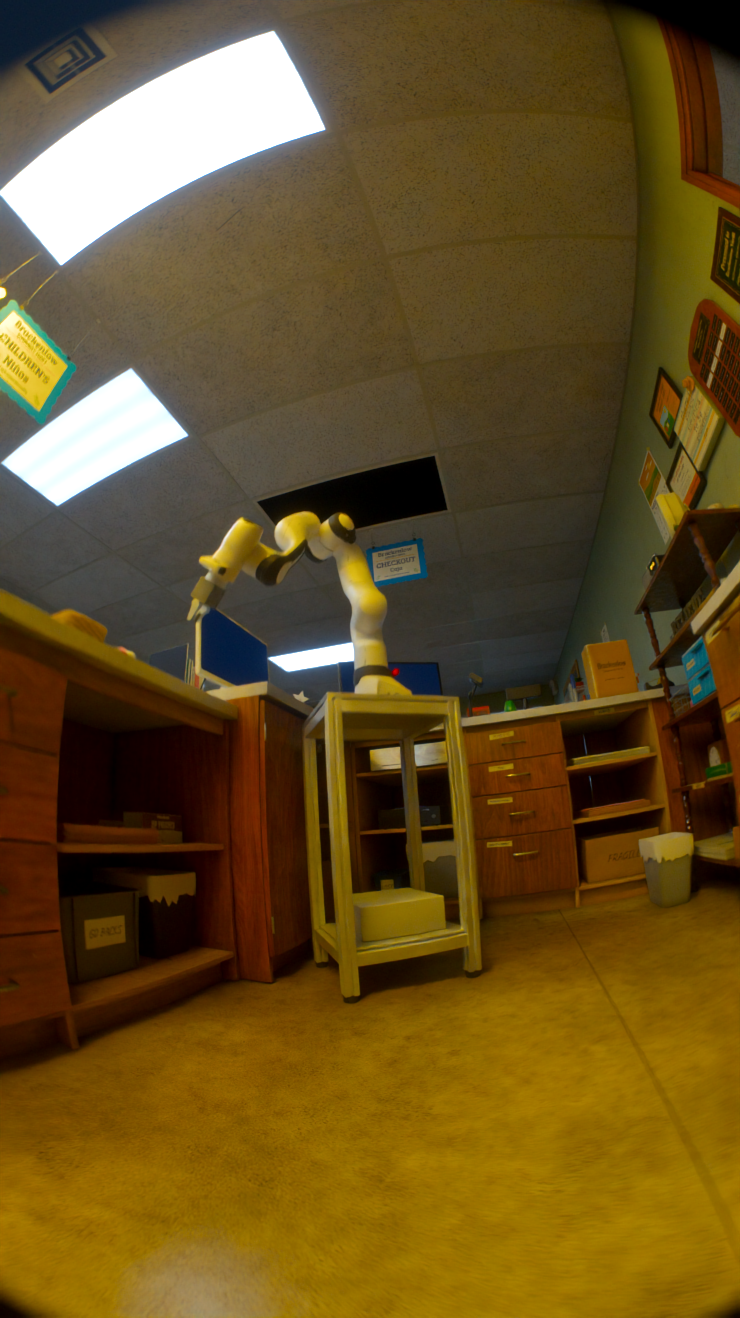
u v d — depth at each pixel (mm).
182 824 1284
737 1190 112
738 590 803
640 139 487
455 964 1213
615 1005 708
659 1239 101
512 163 772
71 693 1017
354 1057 662
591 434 2185
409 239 1153
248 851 1230
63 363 1124
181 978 949
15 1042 443
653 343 1343
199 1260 130
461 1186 280
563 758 1867
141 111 383
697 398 1163
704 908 1181
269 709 1381
